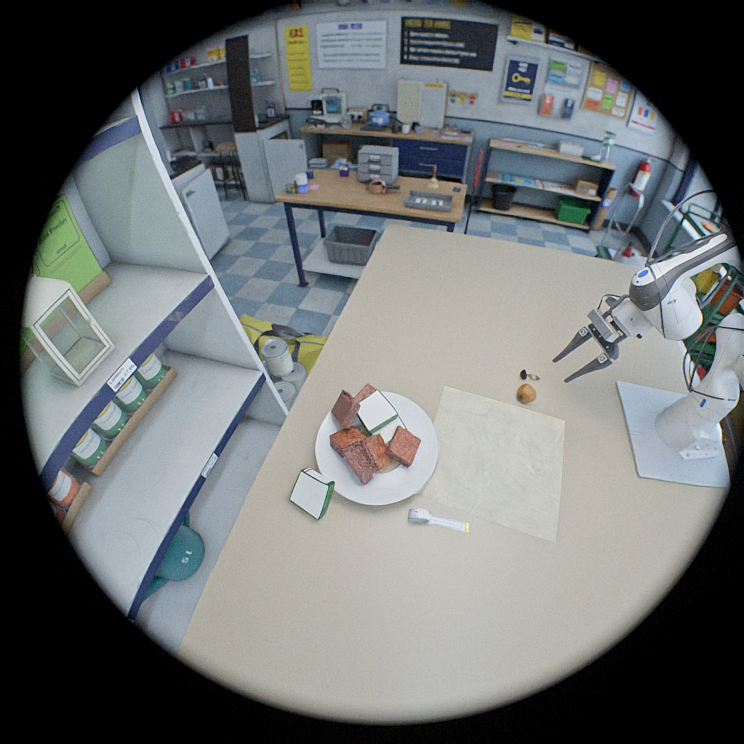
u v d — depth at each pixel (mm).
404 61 3037
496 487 757
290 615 573
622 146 3059
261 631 550
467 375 988
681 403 785
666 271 554
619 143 3048
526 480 768
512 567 639
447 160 3204
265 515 703
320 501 684
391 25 2789
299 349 1826
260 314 2503
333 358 1024
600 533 678
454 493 747
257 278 2828
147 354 587
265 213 3733
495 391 949
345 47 3029
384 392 881
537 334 1117
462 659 527
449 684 497
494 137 3394
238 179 4237
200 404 889
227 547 652
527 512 716
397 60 3046
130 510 681
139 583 577
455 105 3254
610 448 824
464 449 823
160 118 3797
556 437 847
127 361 542
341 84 3340
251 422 1247
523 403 922
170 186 579
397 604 594
